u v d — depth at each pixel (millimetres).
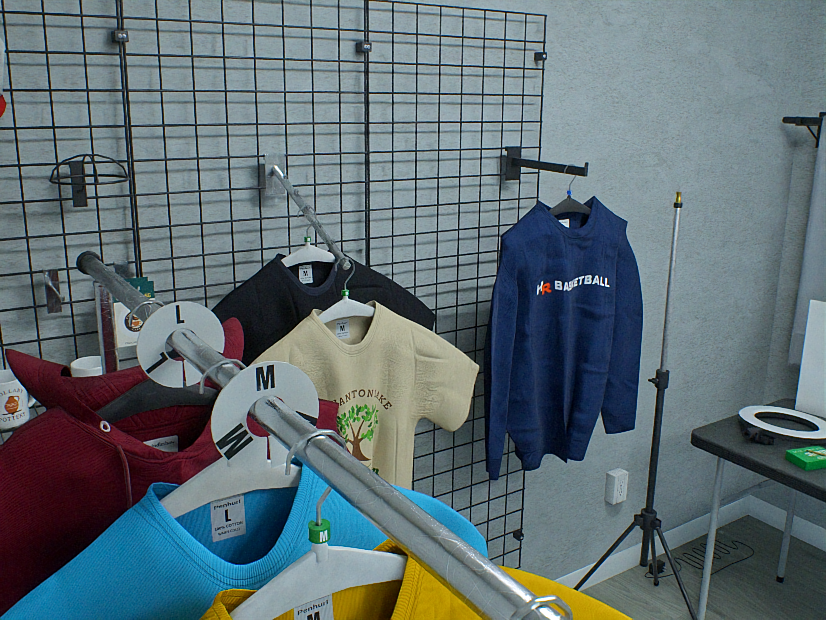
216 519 730
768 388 3409
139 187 1790
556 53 2374
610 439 2912
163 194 1785
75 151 1698
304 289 1790
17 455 834
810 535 3316
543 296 2149
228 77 1846
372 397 1730
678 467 3193
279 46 1898
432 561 403
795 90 3083
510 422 2205
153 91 1723
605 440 2898
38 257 1703
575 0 2370
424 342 1803
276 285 1764
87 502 846
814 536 3300
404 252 2228
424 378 1835
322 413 1035
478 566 384
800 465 2391
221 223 1915
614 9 2464
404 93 2070
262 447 614
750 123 2968
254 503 748
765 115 3009
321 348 1644
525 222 2068
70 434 847
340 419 1683
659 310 2906
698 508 3343
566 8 2357
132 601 651
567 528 2889
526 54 2312
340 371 1663
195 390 933
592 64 2463
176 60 1773
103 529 867
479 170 2310
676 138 2754
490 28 2223
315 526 550
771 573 3112
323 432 536
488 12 2207
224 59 1798
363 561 578
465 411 1915
